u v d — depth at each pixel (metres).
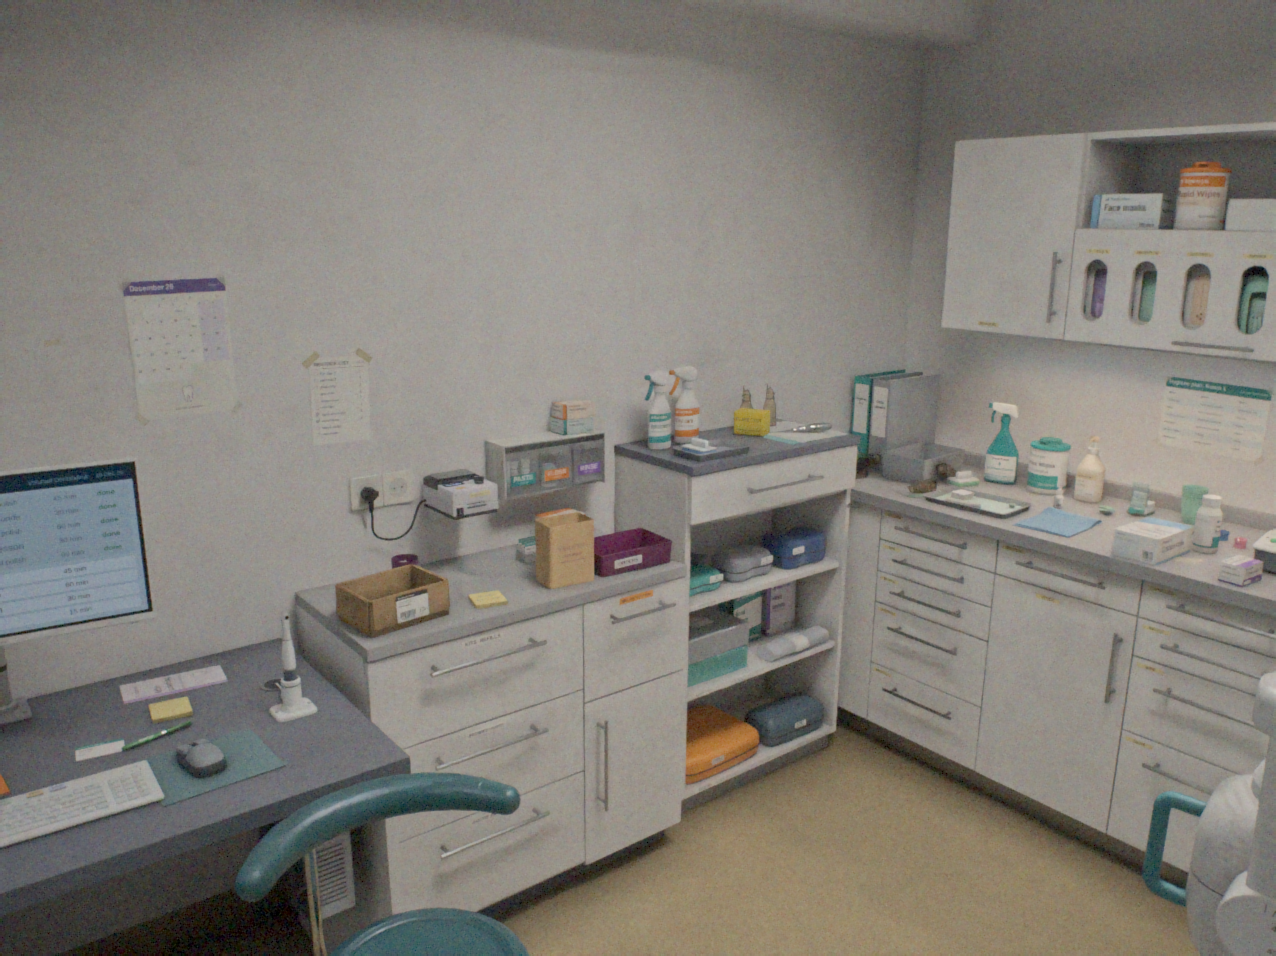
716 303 3.123
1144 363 3.063
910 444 3.579
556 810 2.550
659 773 2.760
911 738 3.271
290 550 2.422
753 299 3.218
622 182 2.813
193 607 2.303
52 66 1.924
